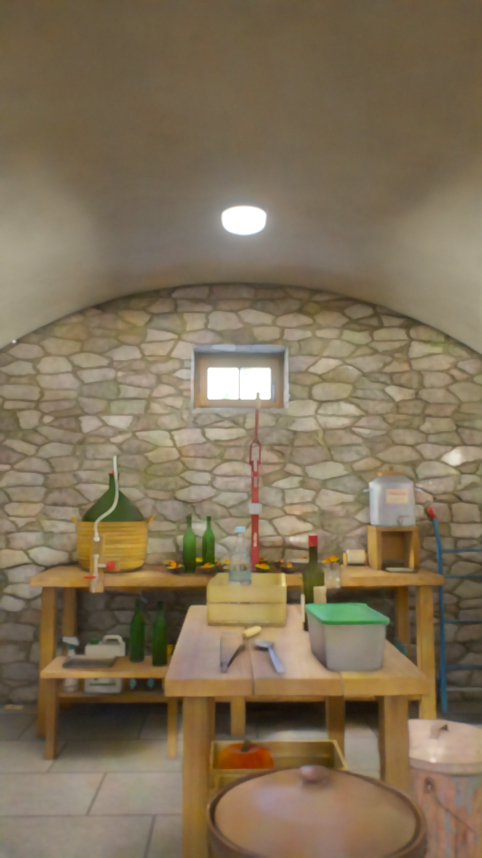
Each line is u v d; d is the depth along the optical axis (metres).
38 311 3.893
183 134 2.469
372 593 4.012
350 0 1.803
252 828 1.156
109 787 2.770
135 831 2.404
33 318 3.960
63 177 2.623
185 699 1.586
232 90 2.219
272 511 4.052
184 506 4.044
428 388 4.153
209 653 1.798
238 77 2.151
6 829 2.418
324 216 3.151
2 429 4.071
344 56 2.028
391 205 2.919
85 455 4.065
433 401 4.145
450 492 4.087
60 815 2.525
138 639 3.955
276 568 3.732
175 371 4.132
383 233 3.208
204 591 3.993
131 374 4.124
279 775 1.331
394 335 4.185
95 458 4.064
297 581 3.411
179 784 2.799
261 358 4.439
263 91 2.225
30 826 2.441
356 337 4.179
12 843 2.320
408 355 4.173
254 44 1.997
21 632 3.946
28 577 3.980
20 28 1.819
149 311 4.169
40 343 4.133
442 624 3.772
